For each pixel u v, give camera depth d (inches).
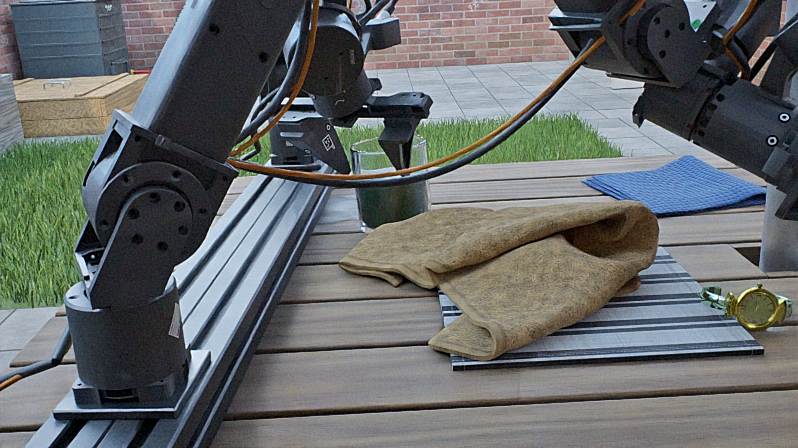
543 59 311.54
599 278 24.52
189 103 16.35
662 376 20.97
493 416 19.52
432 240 29.09
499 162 157.25
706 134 22.62
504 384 20.96
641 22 20.95
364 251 28.93
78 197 140.67
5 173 163.48
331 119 28.96
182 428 16.86
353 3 303.00
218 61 16.39
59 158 180.00
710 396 19.93
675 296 25.36
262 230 29.14
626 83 239.88
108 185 15.89
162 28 304.14
